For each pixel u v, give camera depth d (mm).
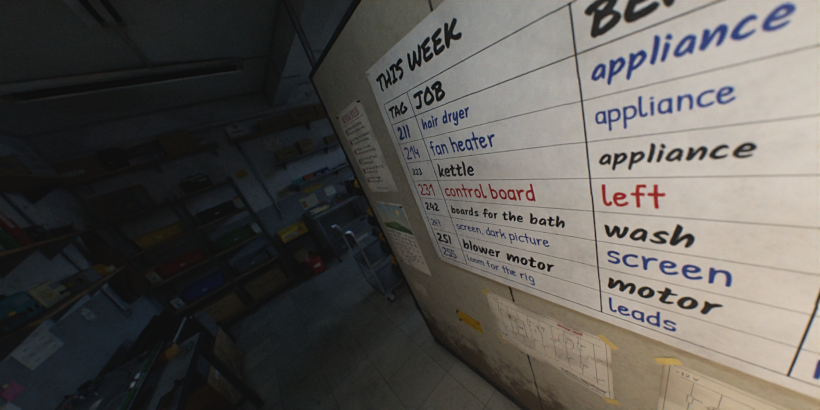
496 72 455
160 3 1321
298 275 3672
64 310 1478
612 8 300
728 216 313
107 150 2306
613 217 426
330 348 2066
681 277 390
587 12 320
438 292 1256
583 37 336
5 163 1428
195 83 2387
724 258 337
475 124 551
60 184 1885
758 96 250
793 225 274
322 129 3896
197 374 1577
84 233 1963
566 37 350
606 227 444
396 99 714
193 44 1785
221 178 3077
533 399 1062
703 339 409
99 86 1719
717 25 248
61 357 1368
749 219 300
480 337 1149
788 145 250
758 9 225
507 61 430
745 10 231
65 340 1445
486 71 468
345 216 4239
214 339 2050
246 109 3211
